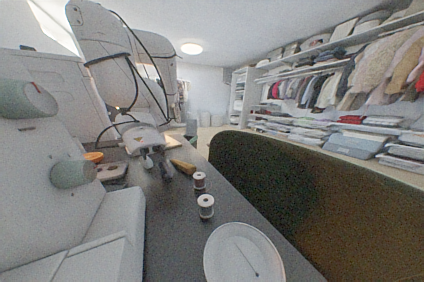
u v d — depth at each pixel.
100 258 0.095
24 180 0.088
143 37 0.264
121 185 0.283
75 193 0.132
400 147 1.472
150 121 0.298
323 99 1.750
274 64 2.591
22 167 0.089
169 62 0.315
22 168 0.089
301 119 2.281
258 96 3.347
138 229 0.151
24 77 0.107
